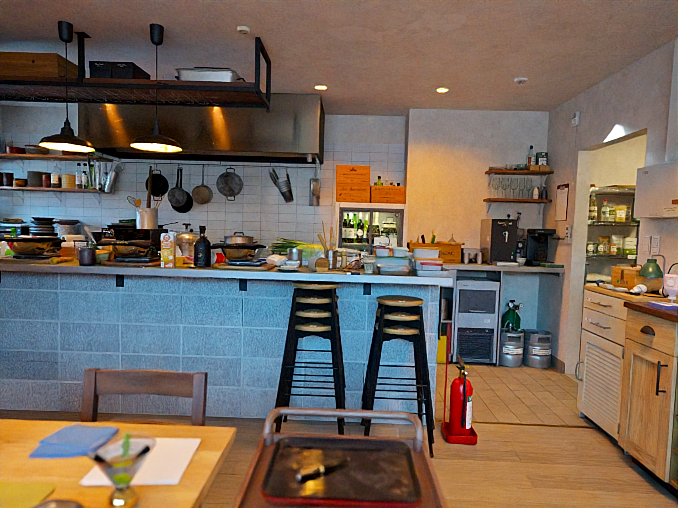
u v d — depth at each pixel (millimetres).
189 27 2838
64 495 895
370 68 3460
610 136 3462
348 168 4330
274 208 4992
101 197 5033
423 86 3858
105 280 2900
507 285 4672
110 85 2990
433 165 4614
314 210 4982
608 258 4294
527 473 2368
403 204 4319
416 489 936
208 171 4985
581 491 2221
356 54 3190
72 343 2932
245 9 2577
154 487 928
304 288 2518
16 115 5001
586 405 3001
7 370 2954
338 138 4928
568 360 4052
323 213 4982
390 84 3829
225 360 2913
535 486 2249
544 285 4524
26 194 5052
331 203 4974
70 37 2849
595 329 2918
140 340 2919
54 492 904
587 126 3803
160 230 4698
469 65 3341
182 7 2579
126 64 3017
